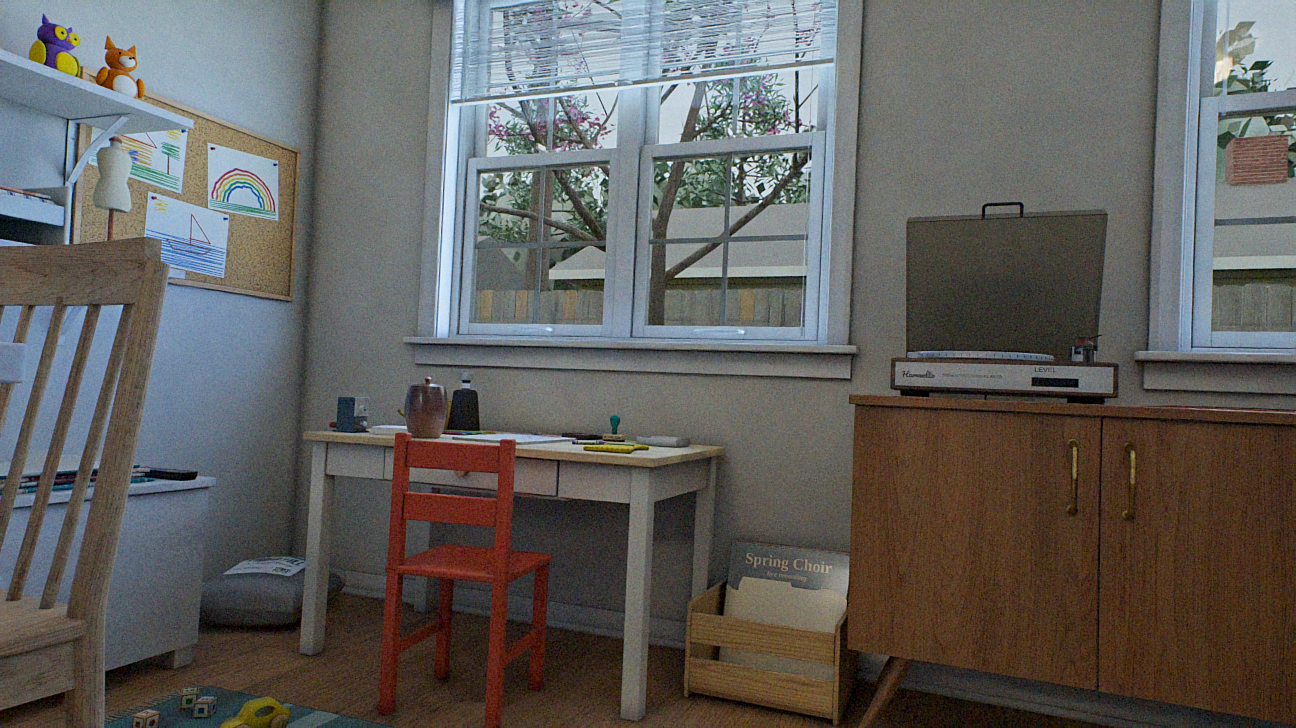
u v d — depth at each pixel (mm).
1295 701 1474
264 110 2780
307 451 2937
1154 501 1563
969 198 2150
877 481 1750
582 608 2499
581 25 2629
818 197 2373
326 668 2088
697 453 2101
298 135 2916
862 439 1765
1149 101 2011
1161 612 1551
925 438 1718
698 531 2284
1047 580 1623
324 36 2998
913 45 2222
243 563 2527
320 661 2137
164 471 2043
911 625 1711
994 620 1654
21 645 852
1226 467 1525
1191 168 2028
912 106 2215
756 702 1933
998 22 2146
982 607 1663
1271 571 1494
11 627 870
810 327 2363
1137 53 2026
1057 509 1622
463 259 2821
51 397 2184
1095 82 2056
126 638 1926
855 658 2106
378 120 2889
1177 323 1957
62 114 2164
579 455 1892
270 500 2846
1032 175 2097
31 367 2138
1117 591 1579
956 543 1687
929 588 1702
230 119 2659
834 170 2274
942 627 1689
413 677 2046
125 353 955
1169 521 1553
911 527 1720
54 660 889
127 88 2139
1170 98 1982
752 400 2339
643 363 2455
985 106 2147
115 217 2316
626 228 2584
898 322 2200
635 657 1836
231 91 2661
